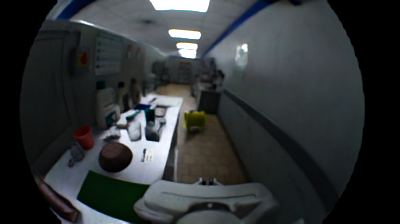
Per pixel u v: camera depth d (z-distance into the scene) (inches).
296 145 21.13
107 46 18.33
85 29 8.85
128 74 34.01
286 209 12.91
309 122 17.77
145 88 42.97
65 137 9.11
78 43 8.72
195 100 172.78
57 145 6.48
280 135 29.93
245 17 54.63
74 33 6.52
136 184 10.40
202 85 138.07
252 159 45.52
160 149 18.10
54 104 6.47
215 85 116.68
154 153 16.86
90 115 17.57
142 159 14.93
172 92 204.84
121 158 12.38
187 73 306.23
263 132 41.78
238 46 73.55
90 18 40.68
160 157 16.29
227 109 92.93
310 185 9.68
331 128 8.72
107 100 18.04
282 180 22.31
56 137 6.60
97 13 39.33
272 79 37.77
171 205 3.55
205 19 84.11
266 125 39.52
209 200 3.56
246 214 2.73
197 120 82.42
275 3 20.63
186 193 4.80
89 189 6.17
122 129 20.89
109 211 5.13
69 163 6.78
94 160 11.00
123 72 30.36
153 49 164.98
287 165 22.91
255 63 51.42
